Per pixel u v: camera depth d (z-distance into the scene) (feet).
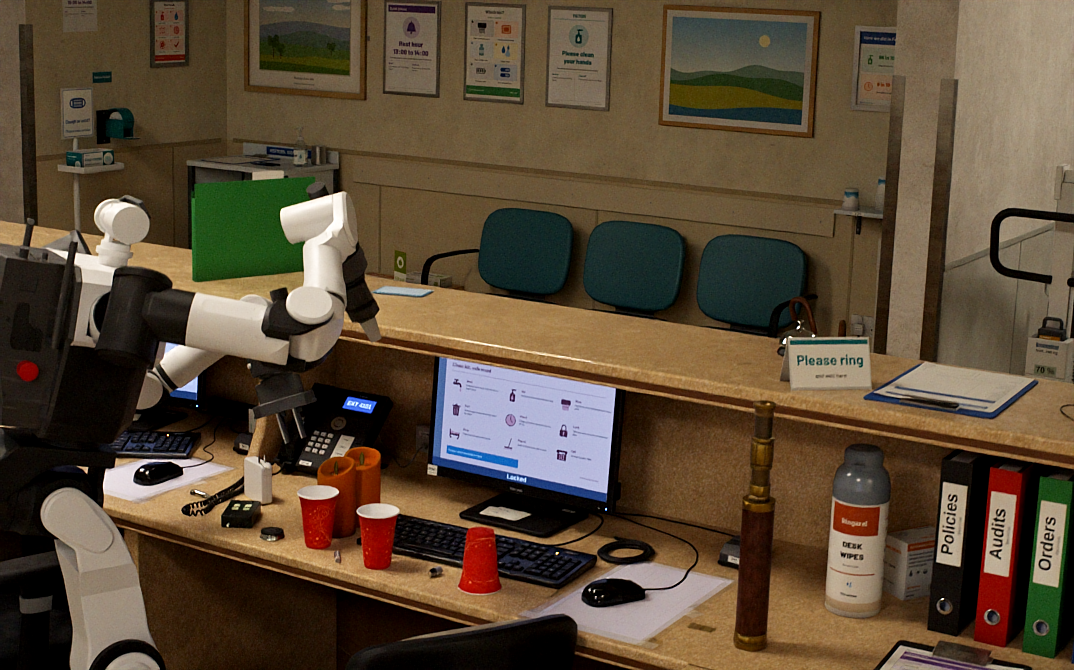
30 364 8.809
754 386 9.576
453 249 25.761
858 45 21.743
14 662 10.989
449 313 11.337
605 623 9.384
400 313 11.283
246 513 10.808
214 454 12.370
